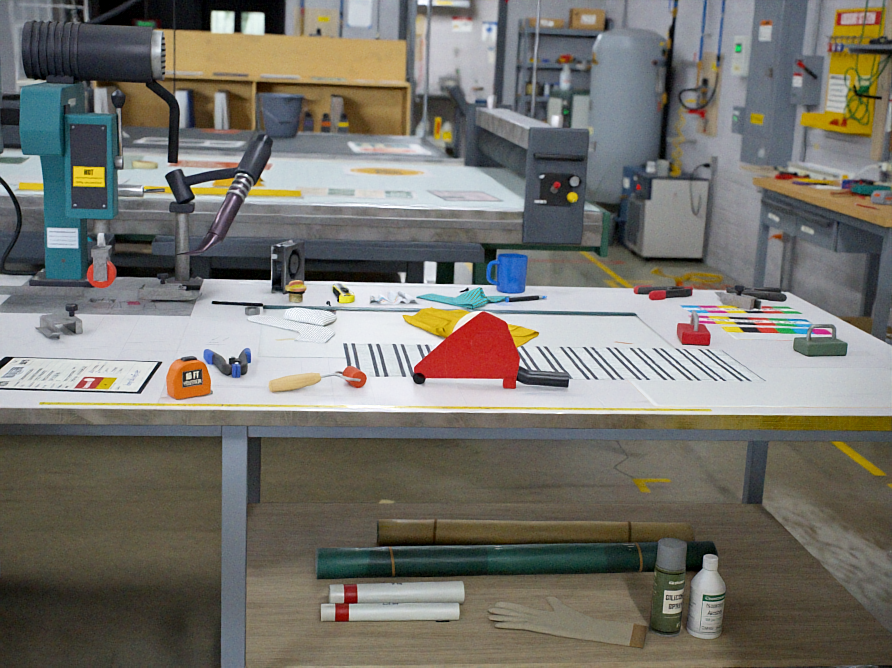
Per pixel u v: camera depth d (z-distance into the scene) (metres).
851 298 6.881
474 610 2.828
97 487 4.218
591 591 2.955
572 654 2.643
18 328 2.709
